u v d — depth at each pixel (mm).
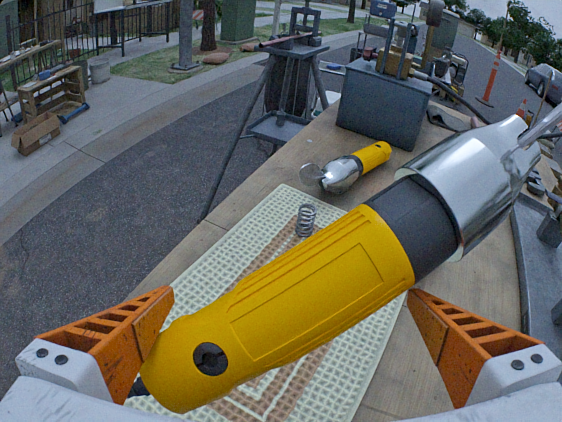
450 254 115
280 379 280
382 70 593
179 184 1884
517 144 119
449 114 912
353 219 118
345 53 5390
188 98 2940
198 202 1779
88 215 1593
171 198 1780
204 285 353
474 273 411
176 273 364
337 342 317
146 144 2209
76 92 2995
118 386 78
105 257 1398
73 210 1605
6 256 1256
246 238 415
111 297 1240
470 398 69
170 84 3201
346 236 114
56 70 2309
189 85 3208
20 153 1997
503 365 63
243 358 106
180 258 381
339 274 108
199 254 390
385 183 556
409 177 124
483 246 458
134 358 92
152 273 358
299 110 2448
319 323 108
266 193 495
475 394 67
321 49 1316
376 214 114
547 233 470
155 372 107
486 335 87
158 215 1664
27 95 2078
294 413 254
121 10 3741
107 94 2959
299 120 1703
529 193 626
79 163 1970
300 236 429
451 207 104
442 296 377
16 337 953
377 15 3143
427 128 794
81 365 63
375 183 551
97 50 4432
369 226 112
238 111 2757
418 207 110
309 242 121
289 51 1179
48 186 1745
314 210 418
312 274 110
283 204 475
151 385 106
